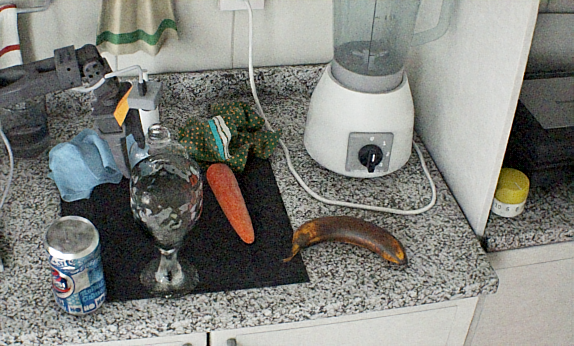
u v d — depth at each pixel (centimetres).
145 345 109.7
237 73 144.2
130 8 131.3
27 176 125.6
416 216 124.5
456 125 126.8
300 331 114.7
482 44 115.2
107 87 102.5
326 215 123.4
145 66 141.3
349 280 112.9
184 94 144.2
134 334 104.5
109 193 123.2
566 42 157.1
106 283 108.4
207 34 140.4
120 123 104.5
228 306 107.5
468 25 119.0
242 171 126.8
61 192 120.8
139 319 104.5
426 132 139.1
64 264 97.4
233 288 109.7
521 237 123.0
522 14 102.7
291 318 109.1
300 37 144.9
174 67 142.8
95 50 102.2
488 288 114.9
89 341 103.5
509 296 130.8
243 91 146.6
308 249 117.3
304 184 127.9
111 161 125.7
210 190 125.5
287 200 125.5
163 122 139.5
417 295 112.1
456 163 128.1
